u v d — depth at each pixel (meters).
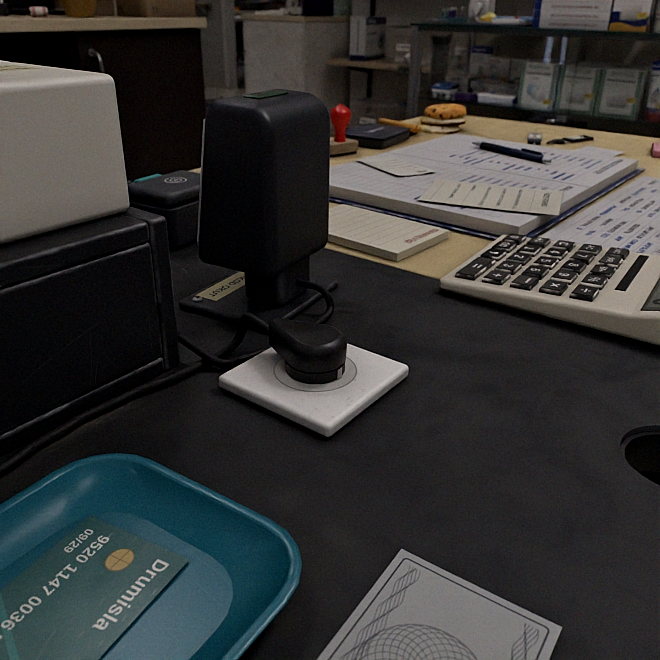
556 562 0.274
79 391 0.357
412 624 0.244
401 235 0.626
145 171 2.163
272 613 0.227
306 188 0.456
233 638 0.228
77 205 0.346
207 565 0.263
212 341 0.445
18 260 0.308
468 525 0.293
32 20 1.705
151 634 0.234
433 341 0.451
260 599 0.243
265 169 0.415
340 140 0.974
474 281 0.513
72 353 0.346
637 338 0.450
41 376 0.335
